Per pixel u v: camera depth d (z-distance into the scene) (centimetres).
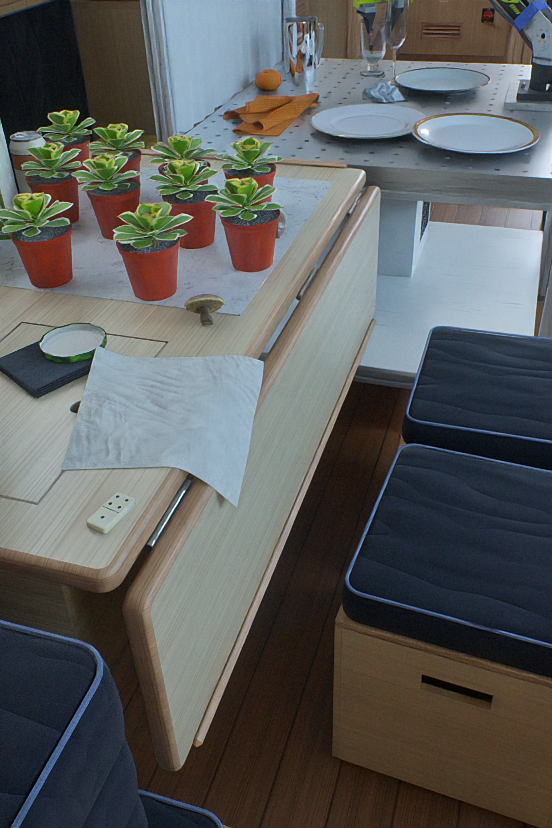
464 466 125.6
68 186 129.1
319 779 128.9
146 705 79.1
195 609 82.9
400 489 121.5
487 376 144.8
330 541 172.9
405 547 111.0
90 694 57.6
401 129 172.9
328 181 146.4
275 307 107.6
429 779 123.9
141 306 109.2
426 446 130.6
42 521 74.6
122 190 125.2
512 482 121.8
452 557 108.9
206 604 86.3
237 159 125.0
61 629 88.9
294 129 180.1
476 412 136.7
